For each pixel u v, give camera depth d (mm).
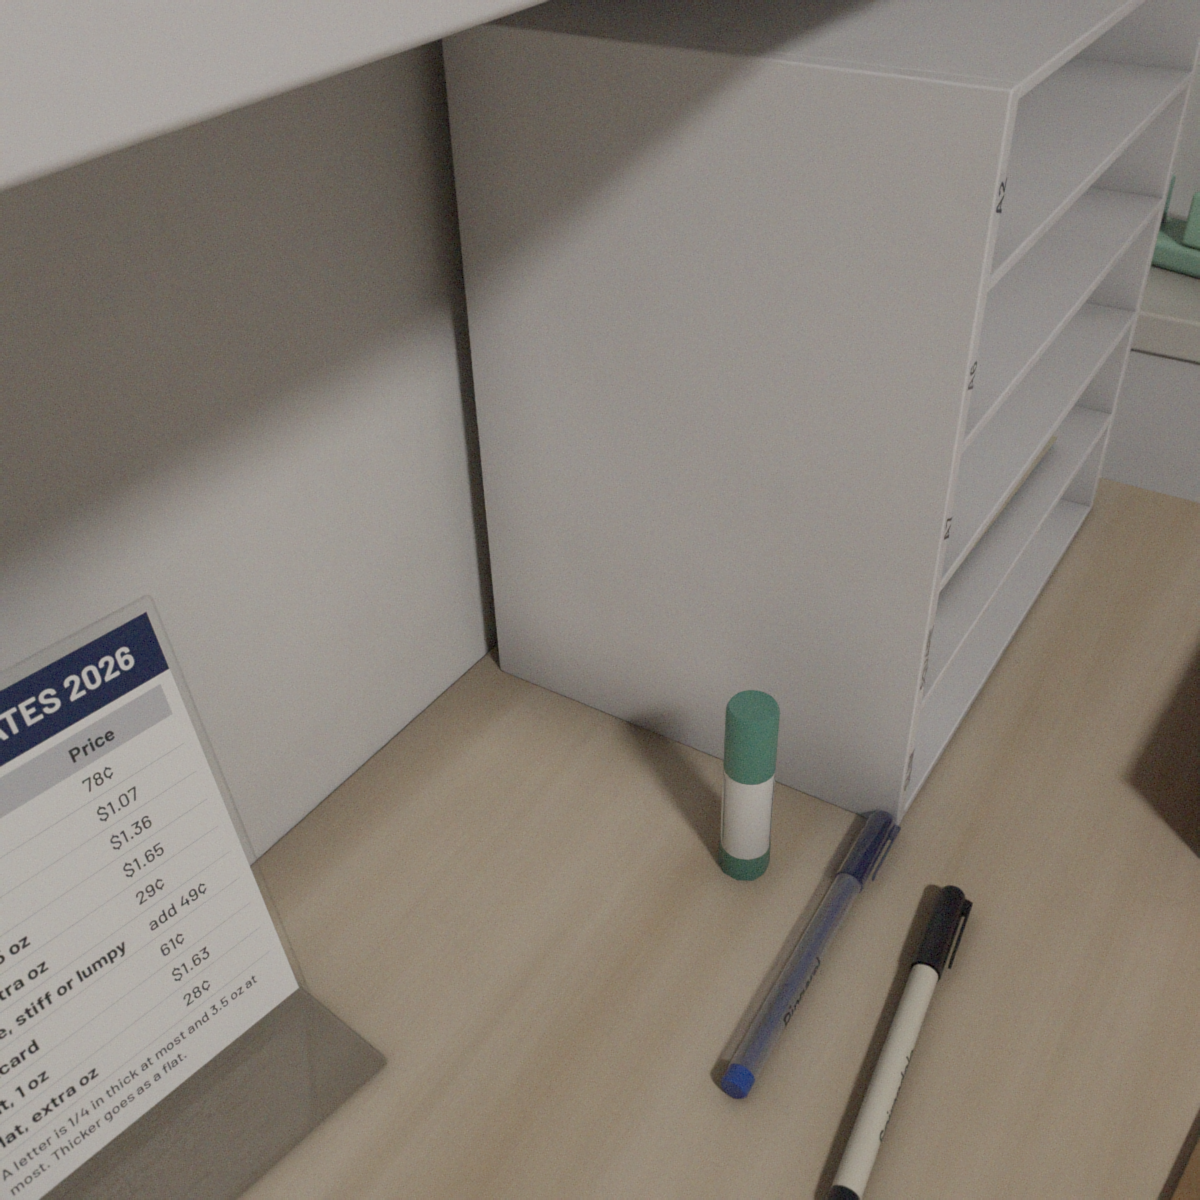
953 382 407
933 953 461
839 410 435
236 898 429
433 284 507
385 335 492
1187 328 910
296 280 443
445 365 530
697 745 563
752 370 446
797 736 527
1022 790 541
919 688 481
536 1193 404
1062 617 636
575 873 510
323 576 504
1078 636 623
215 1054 435
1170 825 523
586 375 488
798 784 541
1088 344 611
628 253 449
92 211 367
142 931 404
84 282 372
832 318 419
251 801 509
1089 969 467
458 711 590
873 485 443
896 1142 415
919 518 440
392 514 530
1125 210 594
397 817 537
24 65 115
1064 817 528
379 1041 450
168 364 407
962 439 422
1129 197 608
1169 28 569
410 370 511
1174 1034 444
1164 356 933
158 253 391
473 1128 423
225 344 425
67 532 394
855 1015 454
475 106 452
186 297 405
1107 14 420
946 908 477
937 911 477
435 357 522
